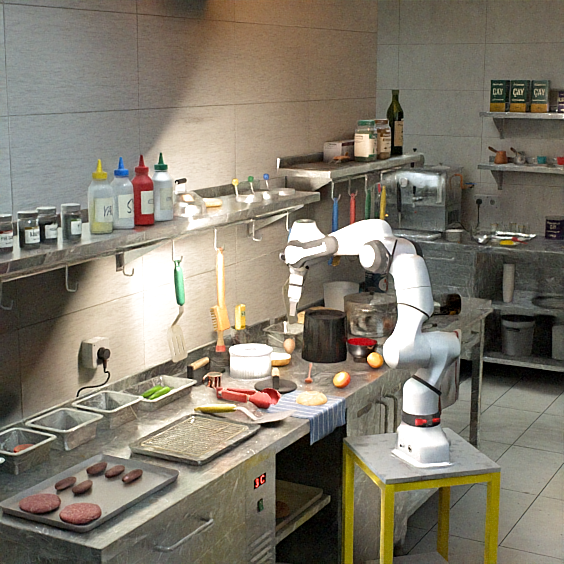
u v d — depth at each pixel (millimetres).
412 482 3171
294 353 3980
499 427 5822
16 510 2507
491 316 6888
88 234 2980
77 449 2967
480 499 4843
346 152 4544
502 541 4414
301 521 3412
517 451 5455
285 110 4279
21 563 2478
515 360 6500
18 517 2515
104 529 2451
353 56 4793
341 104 4730
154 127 3501
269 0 4085
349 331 4265
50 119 3051
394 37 7123
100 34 3213
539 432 5743
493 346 6829
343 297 4314
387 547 3186
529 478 5094
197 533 2657
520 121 6810
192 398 3431
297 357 3925
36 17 2961
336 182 4344
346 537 3537
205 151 3787
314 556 3667
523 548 4347
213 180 3852
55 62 3047
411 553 4299
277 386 3487
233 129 3941
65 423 3113
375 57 5006
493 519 3272
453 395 4371
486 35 6823
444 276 6595
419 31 7033
